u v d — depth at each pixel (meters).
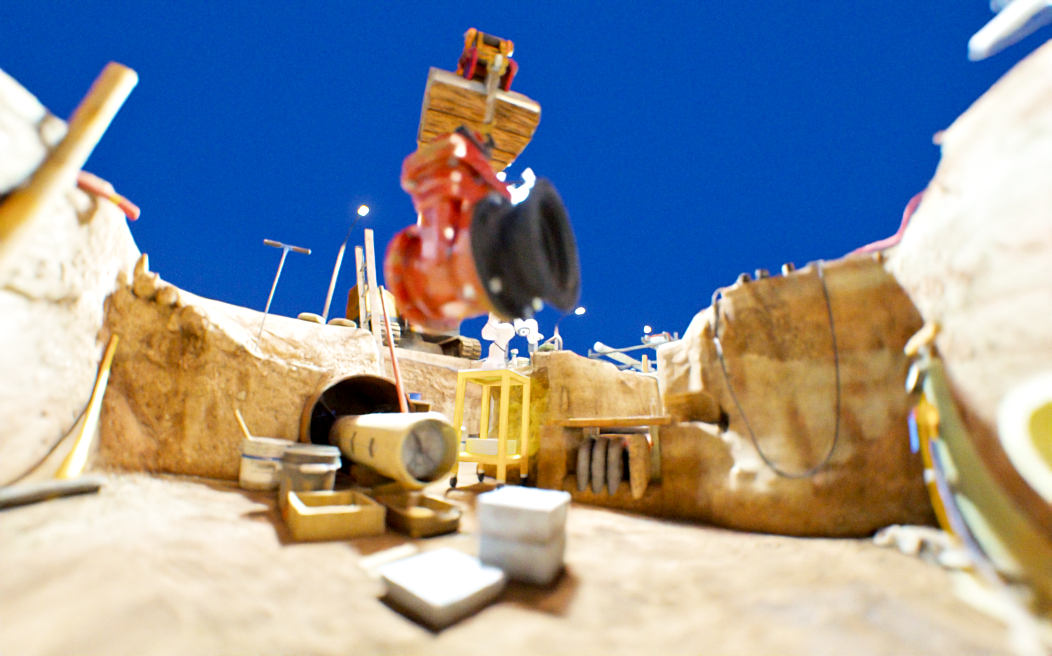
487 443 2.000
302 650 0.346
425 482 1.146
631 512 1.387
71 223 0.628
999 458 0.460
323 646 0.368
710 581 0.636
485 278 0.786
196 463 1.258
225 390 1.427
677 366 1.555
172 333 1.325
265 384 1.579
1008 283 0.424
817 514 0.823
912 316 0.689
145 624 0.291
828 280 0.963
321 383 1.773
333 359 2.429
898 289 0.748
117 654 0.256
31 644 0.274
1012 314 0.417
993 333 0.442
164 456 1.152
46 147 0.532
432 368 4.420
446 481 2.168
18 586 0.349
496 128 1.585
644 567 0.750
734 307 1.199
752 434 1.085
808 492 0.866
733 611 0.486
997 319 0.435
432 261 0.872
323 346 2.460
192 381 1.365
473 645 0.428
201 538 0.624
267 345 2.100
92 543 0.435
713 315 1.341
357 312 5.050
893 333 0.787
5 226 0.476
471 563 0.664
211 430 1.348
